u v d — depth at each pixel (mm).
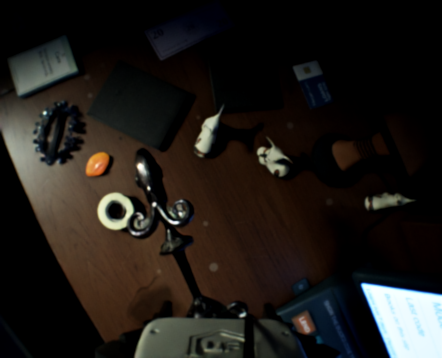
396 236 556
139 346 158
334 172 517
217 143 502
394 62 1656
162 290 472
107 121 458
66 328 1035
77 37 467
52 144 447
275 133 521
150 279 471
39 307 1241
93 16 473
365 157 460
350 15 1619
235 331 180
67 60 451
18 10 426
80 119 463
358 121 552
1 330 495
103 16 477
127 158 474
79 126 462
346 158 501
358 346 477
